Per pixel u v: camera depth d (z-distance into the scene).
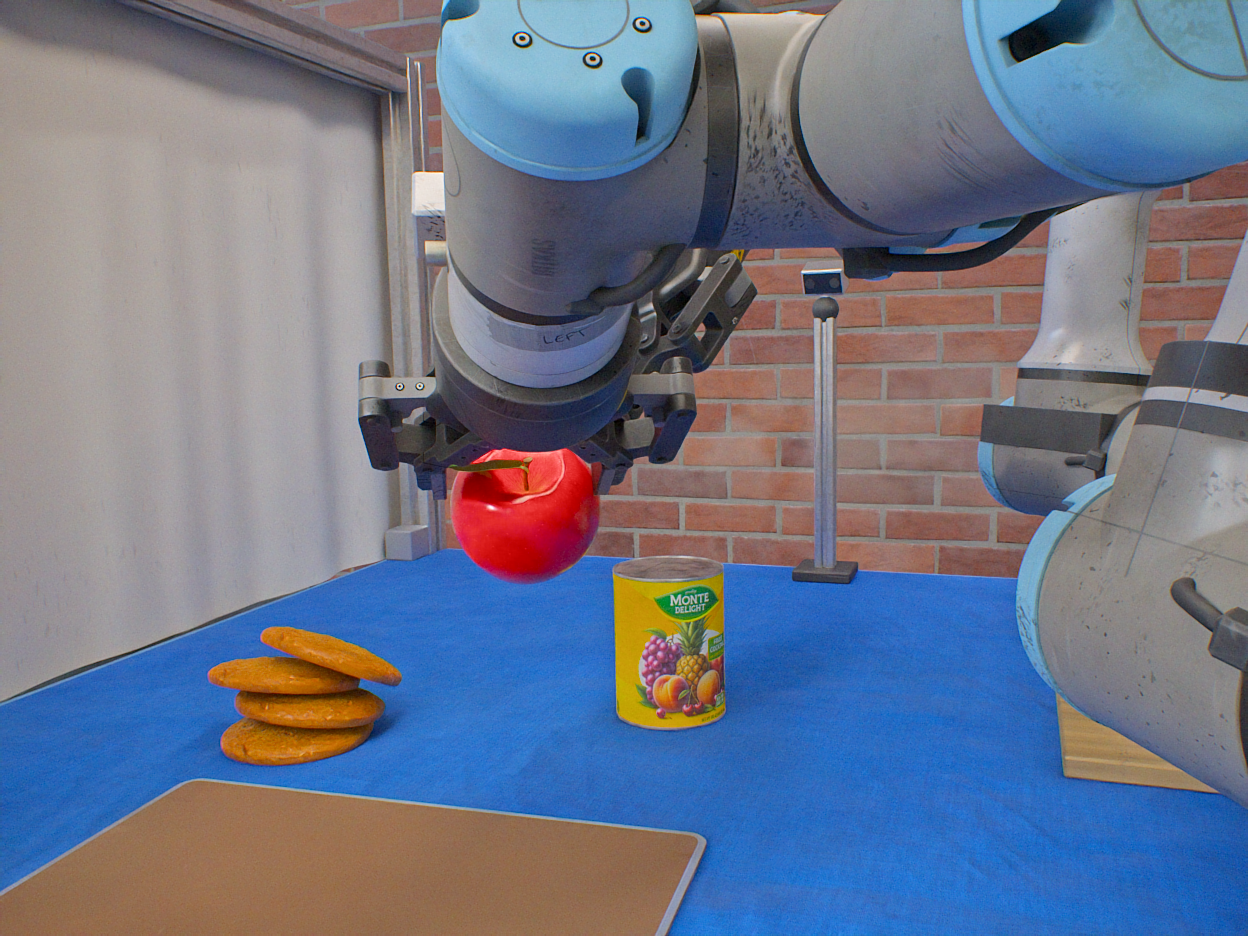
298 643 0.676
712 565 0.740
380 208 1.280
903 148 0.217
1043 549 0.362
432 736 0.708
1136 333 0.732
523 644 0.913
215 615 1.024
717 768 0.645
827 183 0.262
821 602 1.028
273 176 1.085
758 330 2.342
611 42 0.247
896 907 0.486
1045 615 0.354
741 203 0.280
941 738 0.683
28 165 0.822
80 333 0.870
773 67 0.271
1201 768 0.295
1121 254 0.719
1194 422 0.311
